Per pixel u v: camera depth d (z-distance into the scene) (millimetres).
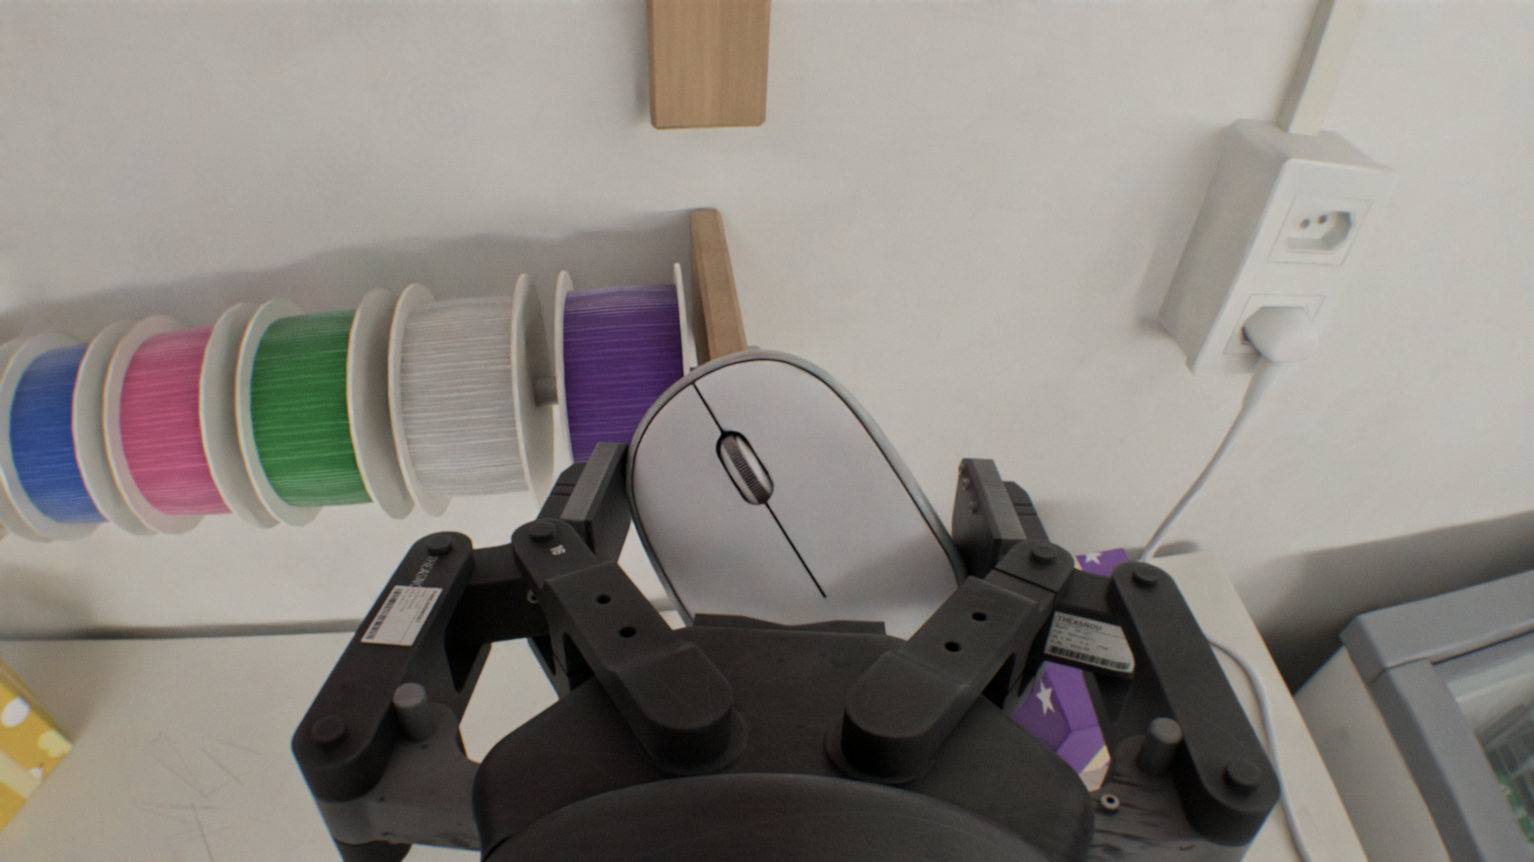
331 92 255
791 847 63
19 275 273
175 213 274
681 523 175
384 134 271
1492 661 508
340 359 242
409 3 239
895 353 383
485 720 434
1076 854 92
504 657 463
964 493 182
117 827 363
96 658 435
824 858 62
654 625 119
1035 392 415
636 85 274
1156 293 376
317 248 299
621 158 294
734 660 122
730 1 240
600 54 264
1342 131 315
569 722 109
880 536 169
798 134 297
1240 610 500
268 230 288
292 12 231
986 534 159
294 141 265
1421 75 294
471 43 253
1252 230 305
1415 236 365
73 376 232
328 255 302
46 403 226
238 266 297
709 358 258
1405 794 463
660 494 177
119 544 401
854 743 101
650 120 285
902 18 268
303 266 303
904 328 373
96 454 232
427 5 240
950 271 352
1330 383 443
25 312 286
